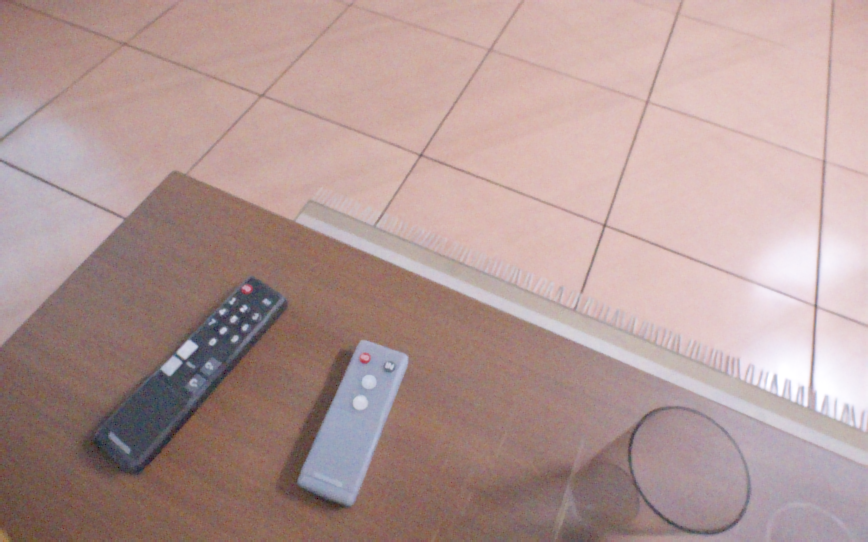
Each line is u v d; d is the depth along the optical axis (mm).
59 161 1080
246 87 1227
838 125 1260
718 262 1026
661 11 1480
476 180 1107
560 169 1135
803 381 901
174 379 401
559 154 1159
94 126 1138
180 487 378
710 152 1187
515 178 1115
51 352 427
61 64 1240
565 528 377
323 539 365
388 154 1134
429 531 372
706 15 1481
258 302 440
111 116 1156
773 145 1210
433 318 461
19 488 372
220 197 520
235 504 374
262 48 1306
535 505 384
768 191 1133
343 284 475
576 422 418
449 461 398
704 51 1389
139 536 360
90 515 366
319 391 421
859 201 1130
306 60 1289
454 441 406
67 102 1173
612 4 1486
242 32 1337
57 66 1236
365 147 1142
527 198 1088
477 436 409
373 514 376
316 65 1281
